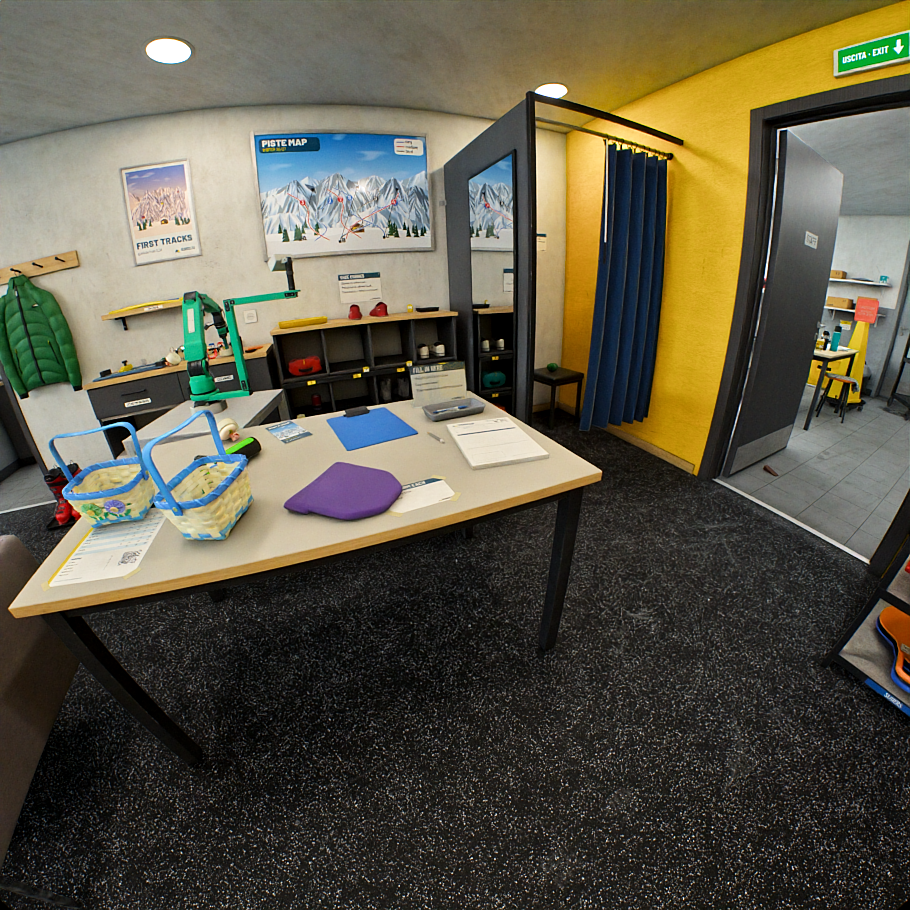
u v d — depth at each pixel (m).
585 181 2.460
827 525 1.568
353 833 0.668
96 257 1.696
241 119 1.720
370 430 1.148
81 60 0.902
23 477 2.503
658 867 0.547
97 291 1.771
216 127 1.686
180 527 0.616
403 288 2.542
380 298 2.503
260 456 1.007
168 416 1.554
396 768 0.826
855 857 0.427
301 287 2.281
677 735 0.833
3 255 1.428
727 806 0.631
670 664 1.051
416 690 1.051
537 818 0.693
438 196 2.364
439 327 2.669
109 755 0.744
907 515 1.062
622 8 1.033
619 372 2.237
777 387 1.998
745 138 1.348
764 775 0.672
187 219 1.841
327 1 0.990
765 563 1.404
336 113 1.905
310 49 1.289
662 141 1.778
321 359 2.493
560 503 0.922
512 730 0.917
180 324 2.063
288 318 2.327
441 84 1.750
